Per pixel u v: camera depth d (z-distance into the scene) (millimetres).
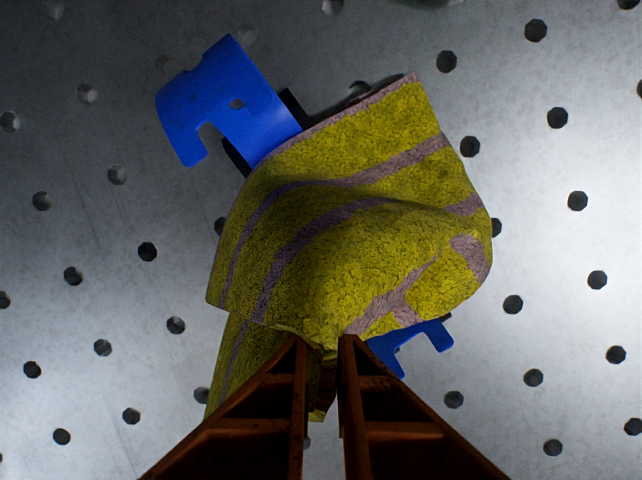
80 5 248
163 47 249
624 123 245
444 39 242
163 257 268
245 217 189
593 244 256
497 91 245
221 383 185
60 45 252
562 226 255
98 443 289
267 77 249
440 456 90
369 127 238
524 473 280
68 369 282
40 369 295
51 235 269
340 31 244
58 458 292
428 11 241
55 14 260
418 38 243
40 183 264
